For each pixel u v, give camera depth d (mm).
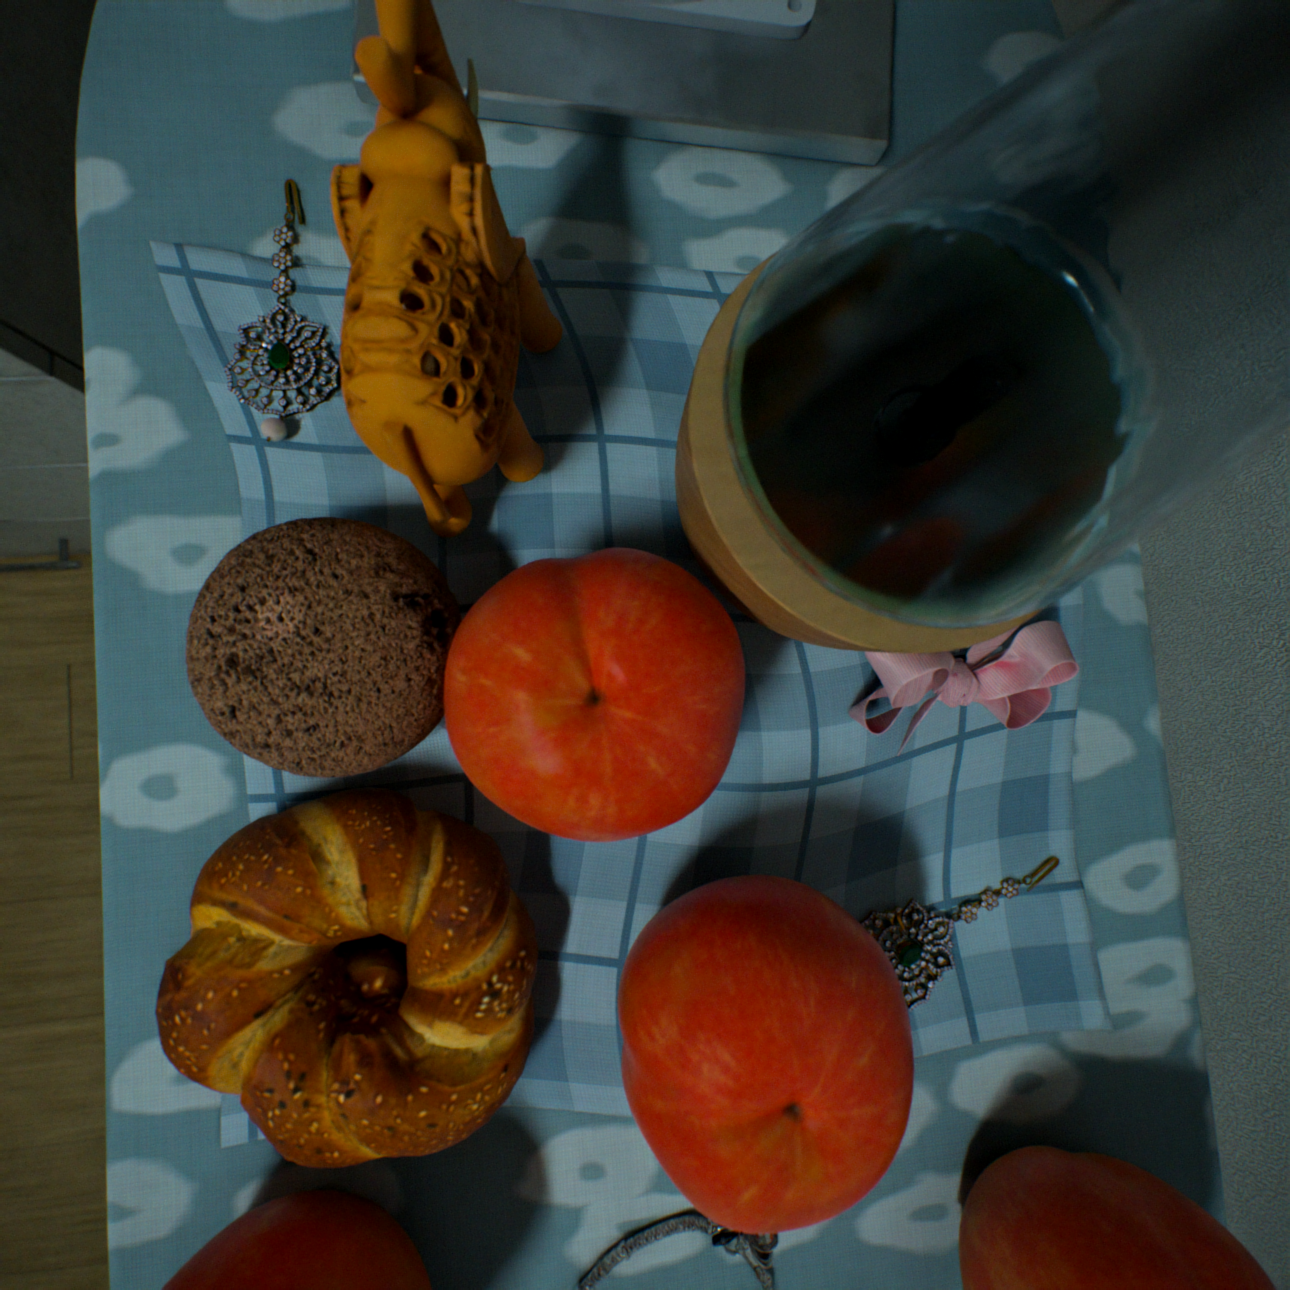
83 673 1029
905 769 225
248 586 169
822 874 221
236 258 216
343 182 144
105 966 203
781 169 237
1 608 1025
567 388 223
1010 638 232
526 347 220
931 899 223
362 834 180
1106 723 233
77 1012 997
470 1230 204
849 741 224
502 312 159
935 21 246
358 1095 170
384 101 134
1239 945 266
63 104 477
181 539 211
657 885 216
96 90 218
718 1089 142
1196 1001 231
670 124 225
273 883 172
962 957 223
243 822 207
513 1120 208
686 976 154
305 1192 185
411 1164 204
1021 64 247
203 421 214
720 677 151
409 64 136
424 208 140
